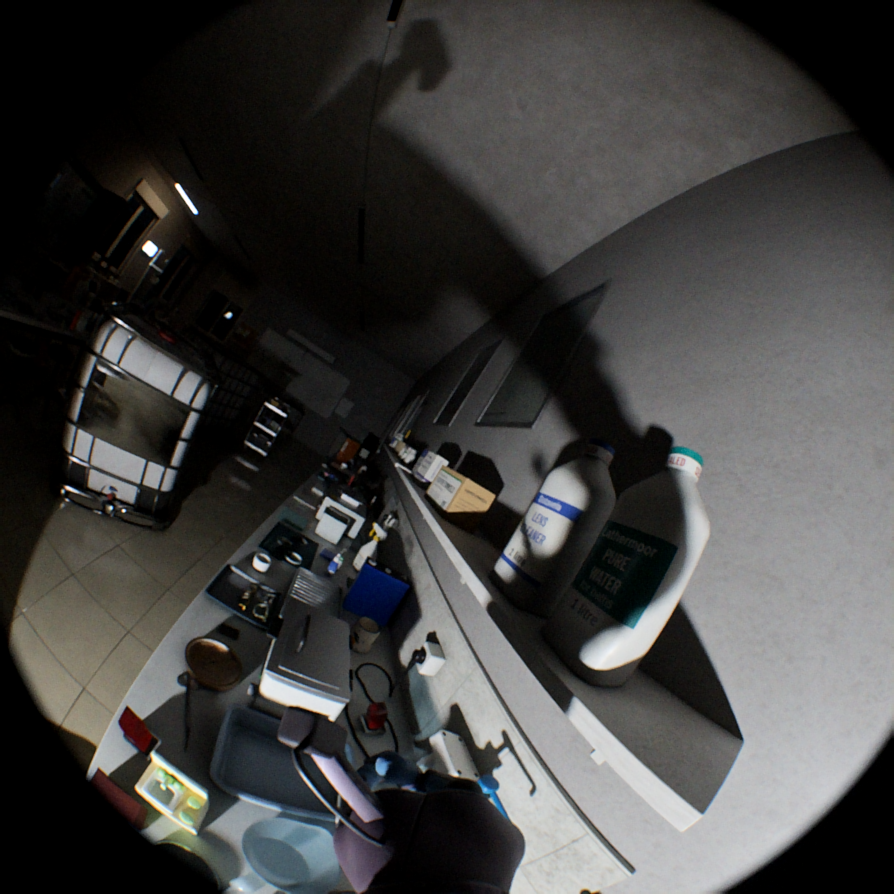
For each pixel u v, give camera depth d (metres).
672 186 0.763
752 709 0.116
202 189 2.029
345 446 3.568
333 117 0.969
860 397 0.130
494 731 0.346
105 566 0.565
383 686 0.604
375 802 0.051
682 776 0.067
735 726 0.118
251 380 3.525
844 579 0.101
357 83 0.675
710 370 0.407
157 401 0.979
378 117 0.967
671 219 0.753
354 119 0.991
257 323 6.076
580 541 0.329
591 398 0.702
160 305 4.122
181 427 1.165
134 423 0.874
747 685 0.141
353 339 7.092
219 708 0.241
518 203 1.395
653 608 0.192
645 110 0.471
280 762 0.222
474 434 1.305
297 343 6.587
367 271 3.211
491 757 0.307
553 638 0.242
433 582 0.838
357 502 1.611
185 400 1.161
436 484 0.804
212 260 5.121
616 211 1.102
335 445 6.836
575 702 0.154
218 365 2.690
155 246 2.749
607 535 0.267
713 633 0.217
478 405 1.502
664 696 0.194
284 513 1.218
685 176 0.669
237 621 0.481
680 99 0.323
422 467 1.073
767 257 0.320
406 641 0.757
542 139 0.882
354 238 2.564
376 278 3.297
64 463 0.450
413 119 0.959
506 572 0.360
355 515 1.483
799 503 0.193
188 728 0.151
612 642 0.191
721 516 0.290
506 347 1.691
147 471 1.031
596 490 0.332
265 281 5.840
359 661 0.653
